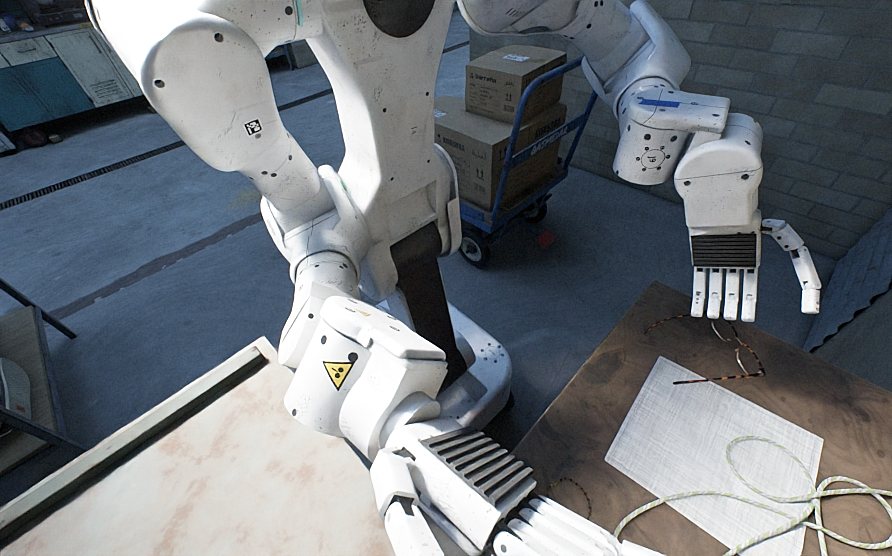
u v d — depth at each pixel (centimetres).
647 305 77.1
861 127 155.7
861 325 116.6
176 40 28.8
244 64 33.2
